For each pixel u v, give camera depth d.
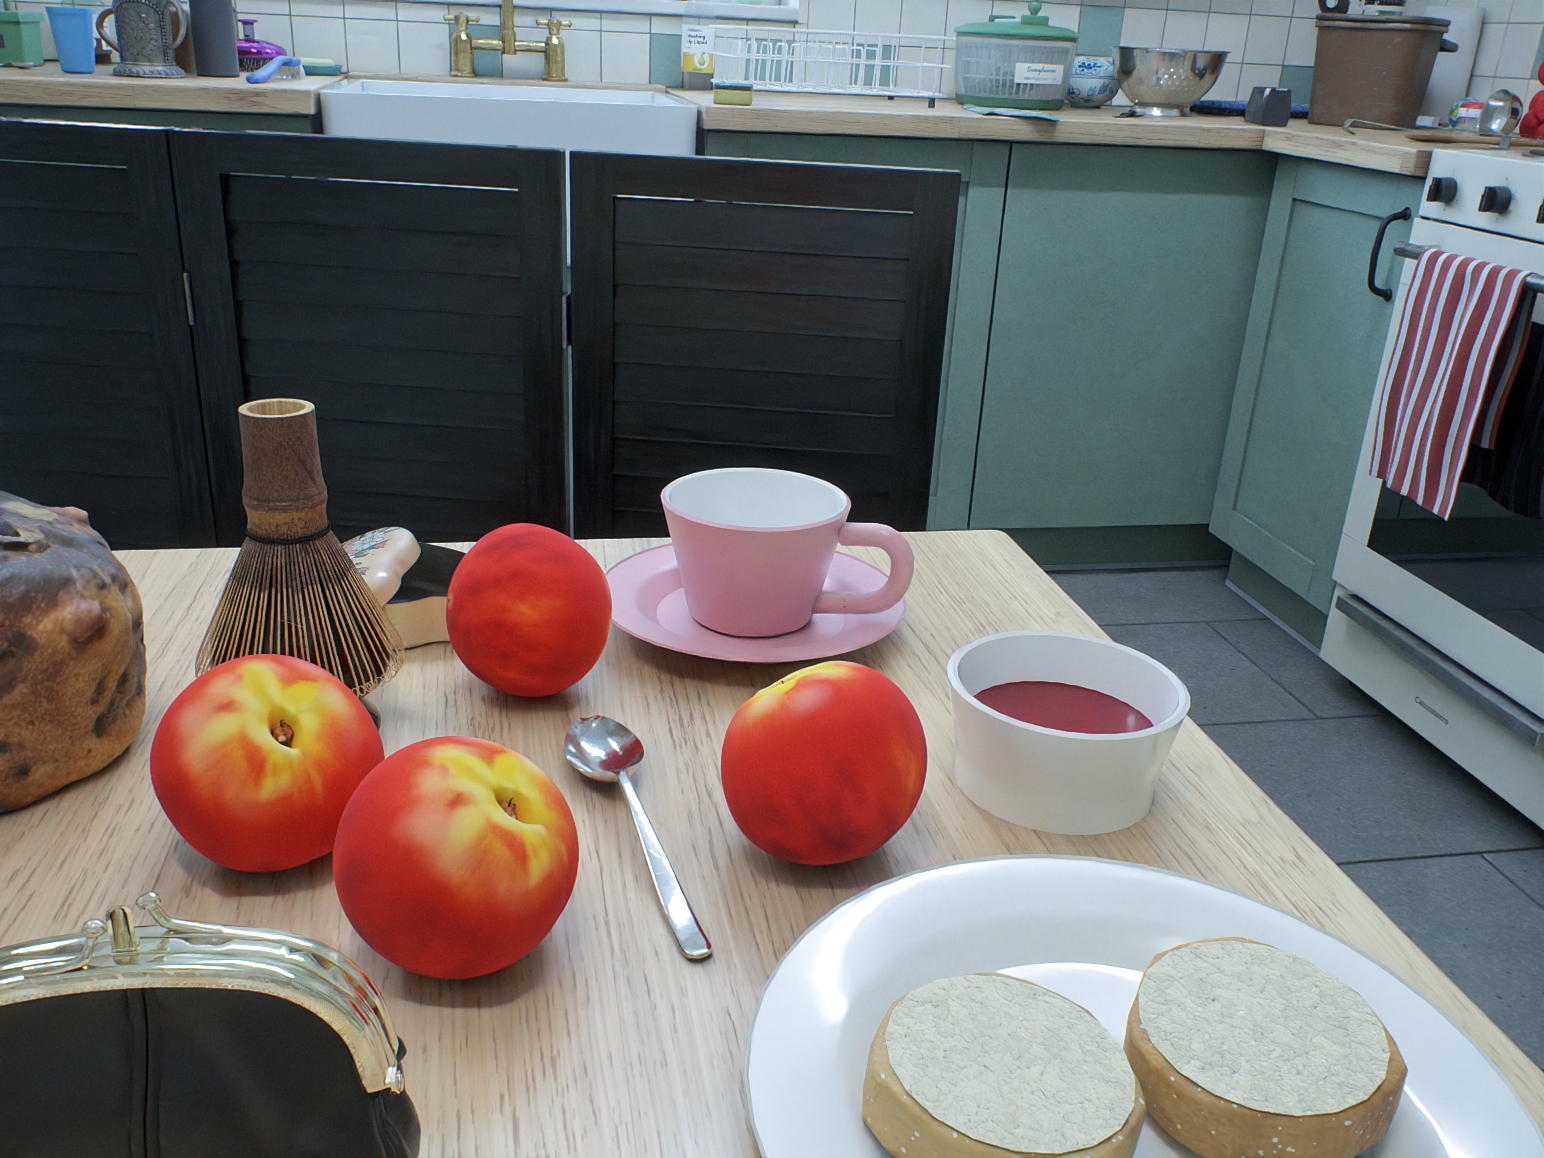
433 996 0.375
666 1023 0.369
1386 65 2.496
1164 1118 0.326
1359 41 2.511
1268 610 2.632
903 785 0.418
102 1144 0.261
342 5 2.598
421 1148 0.324
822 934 0.381
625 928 0.407
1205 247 2.525
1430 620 2.045
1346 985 0.349
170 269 1.321
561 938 0.401
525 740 0.511
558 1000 0.376
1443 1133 0.324
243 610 0.466
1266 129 2.409
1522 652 1.860
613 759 0.496
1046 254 2.470
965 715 0.473
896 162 2.351
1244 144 2.421
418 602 0.572
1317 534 2.370
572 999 0.377
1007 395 2.566
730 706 0.544
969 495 2.635
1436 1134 0.325
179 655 0.563
